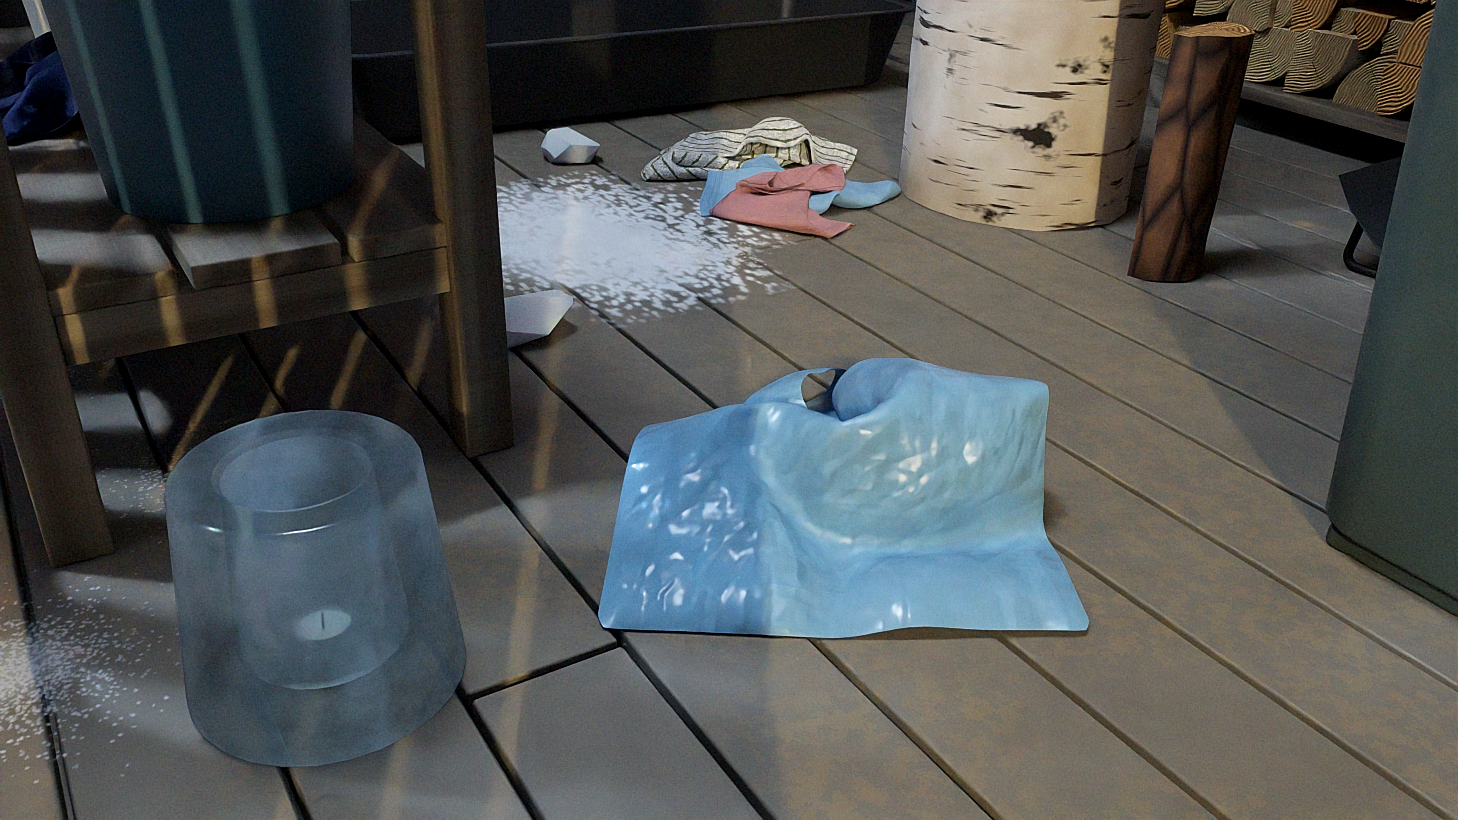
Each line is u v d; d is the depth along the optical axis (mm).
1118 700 837
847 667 864
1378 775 781
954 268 1517
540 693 831
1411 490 915
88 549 947
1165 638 897
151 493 1036
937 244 1598
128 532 985
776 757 784
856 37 2179
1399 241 874
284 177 984
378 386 1213
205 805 739
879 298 1431
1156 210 1455
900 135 2023
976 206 1653
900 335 1343
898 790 761
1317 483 1091
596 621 900
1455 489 885
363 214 1006
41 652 902
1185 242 1466
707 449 982
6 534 979
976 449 970
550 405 1186
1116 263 1544
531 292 1424
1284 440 1158
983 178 1632
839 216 1673
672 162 1777
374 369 1245
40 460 899
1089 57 1532
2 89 1284
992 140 1605
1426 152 837
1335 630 909
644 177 1784
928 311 1401
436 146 964
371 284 981
